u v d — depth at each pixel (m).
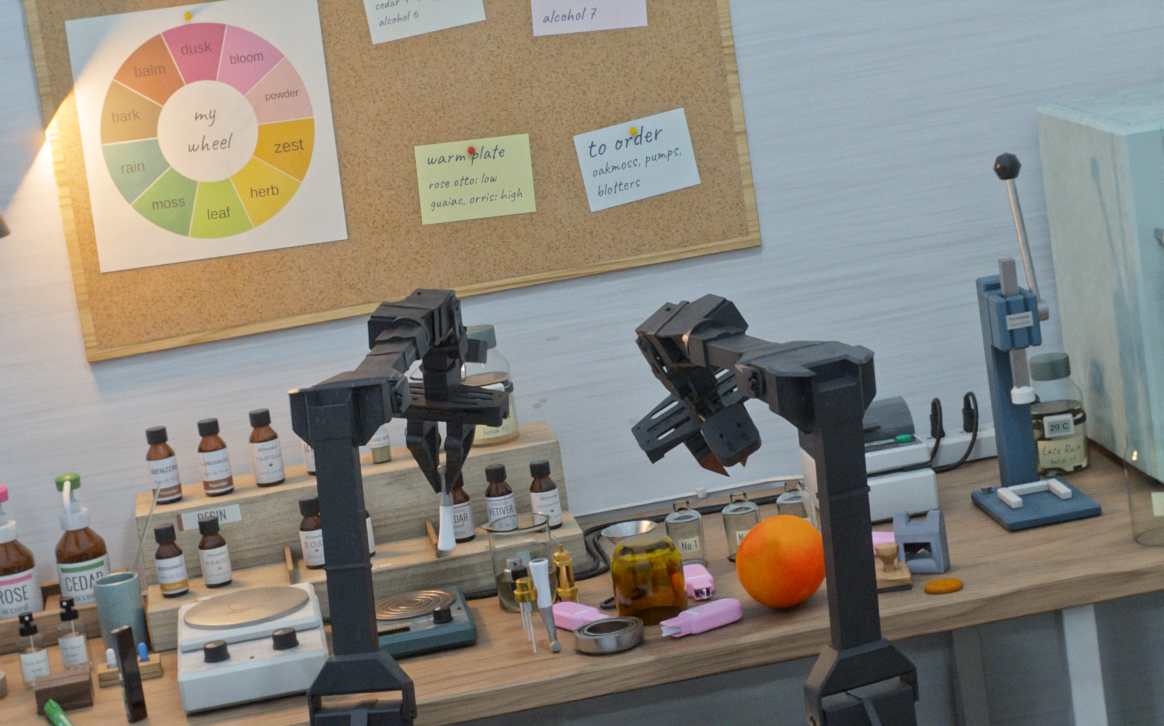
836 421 2.532
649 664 3.013
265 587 3.273
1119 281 3.335
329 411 2.806
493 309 3.577
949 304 3.650
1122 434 3.427
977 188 3.631
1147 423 3.321
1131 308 3.314
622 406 3.618
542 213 3.553
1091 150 3.356
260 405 3.559
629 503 3.631
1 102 3.460
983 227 3.640
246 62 3.476
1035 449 3.378
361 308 3.544
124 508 3.558
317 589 3.339
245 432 3.562
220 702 3.053
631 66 3.538
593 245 3.567
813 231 3.613
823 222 3.613
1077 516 3.274
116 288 3.501
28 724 3.122
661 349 2.825
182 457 3.557
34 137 3.472
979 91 3.611
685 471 3.641
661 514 3.572
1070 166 3.451
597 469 3.626
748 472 3.652
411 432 3.191
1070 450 3.470
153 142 3.478
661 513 3.601
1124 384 3.385
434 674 3.072
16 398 3.519
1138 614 3.750
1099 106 3.464
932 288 3.644
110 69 3.457
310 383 3.562
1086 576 3.060
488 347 3.476
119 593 3.313
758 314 3.621
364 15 3.486
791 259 3.615
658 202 3.569
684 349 2.798
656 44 3.537
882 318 3.642
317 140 3.502
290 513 3.443
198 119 3.480
